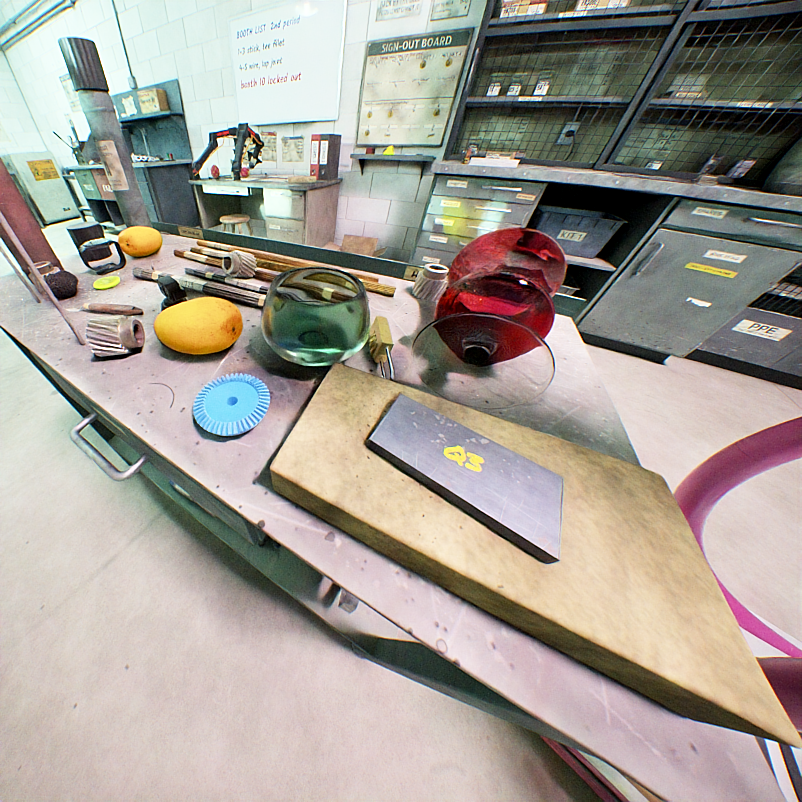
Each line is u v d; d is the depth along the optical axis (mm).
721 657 87
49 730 508
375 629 488
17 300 414
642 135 1296
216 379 264
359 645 471
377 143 1968
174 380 264
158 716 532
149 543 797
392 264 441
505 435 168
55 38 2891
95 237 530
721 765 87
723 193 929
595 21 1010
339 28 1685
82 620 654
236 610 677
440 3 1399
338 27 1684
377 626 491
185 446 206
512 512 124
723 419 1104
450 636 122
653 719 96
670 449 1000
